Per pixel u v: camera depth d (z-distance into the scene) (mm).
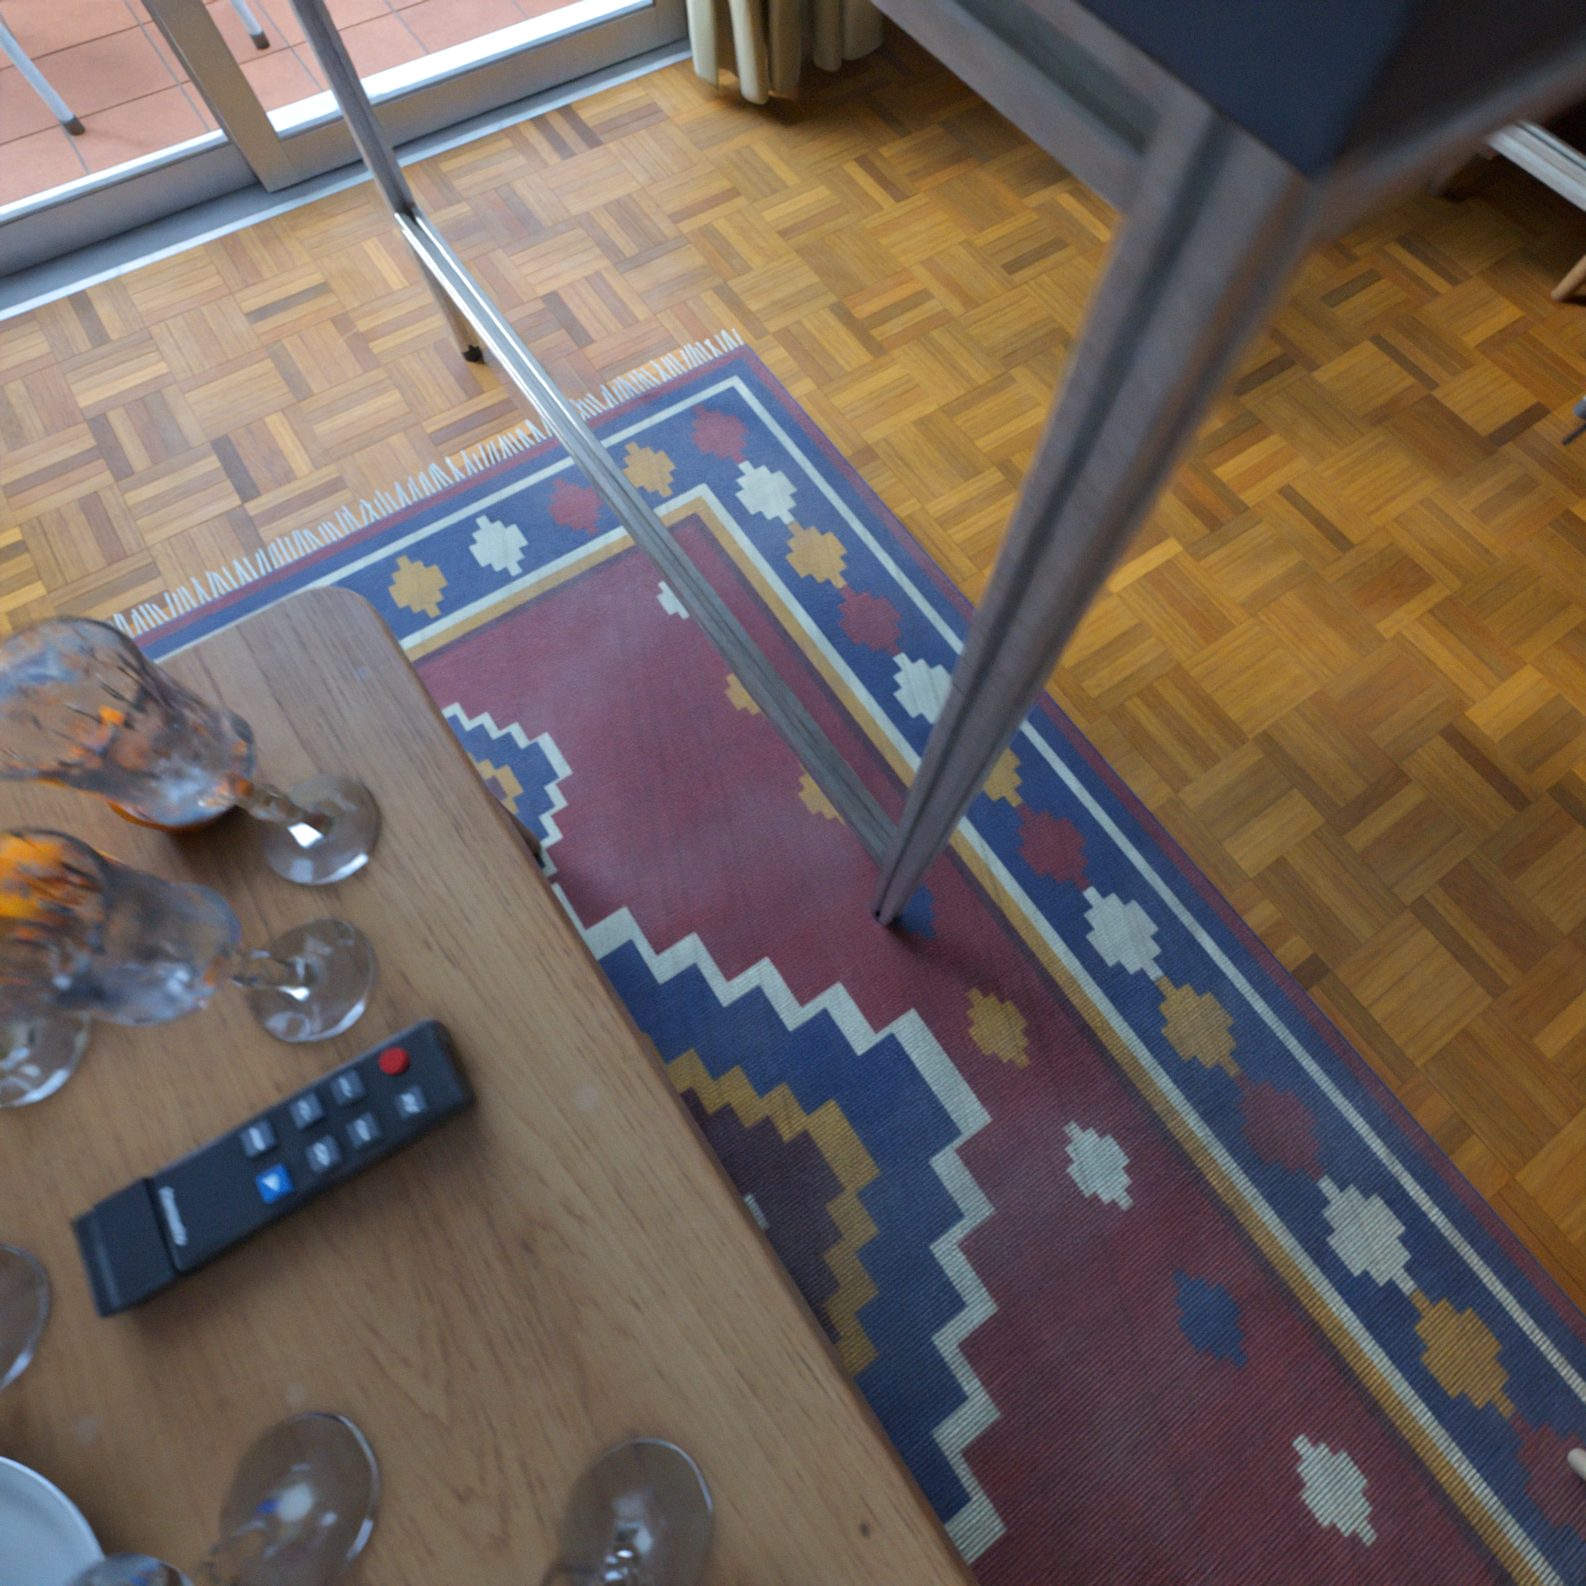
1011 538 258
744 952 858
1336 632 1022
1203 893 893
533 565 1019
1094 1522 697
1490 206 1311
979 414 1131
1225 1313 754
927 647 993
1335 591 1044
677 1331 381
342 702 489
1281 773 953
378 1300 382
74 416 1089
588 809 909
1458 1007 863
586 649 979
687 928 865
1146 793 939
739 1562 352
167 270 1187
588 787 918
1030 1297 754
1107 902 887
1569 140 1376
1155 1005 850
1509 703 993
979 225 1265
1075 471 225
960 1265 762
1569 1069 844
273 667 496
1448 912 899
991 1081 819
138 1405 366
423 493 1060
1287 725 975
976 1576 682
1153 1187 789
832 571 1027
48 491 1046
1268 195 138
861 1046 828
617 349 1156
